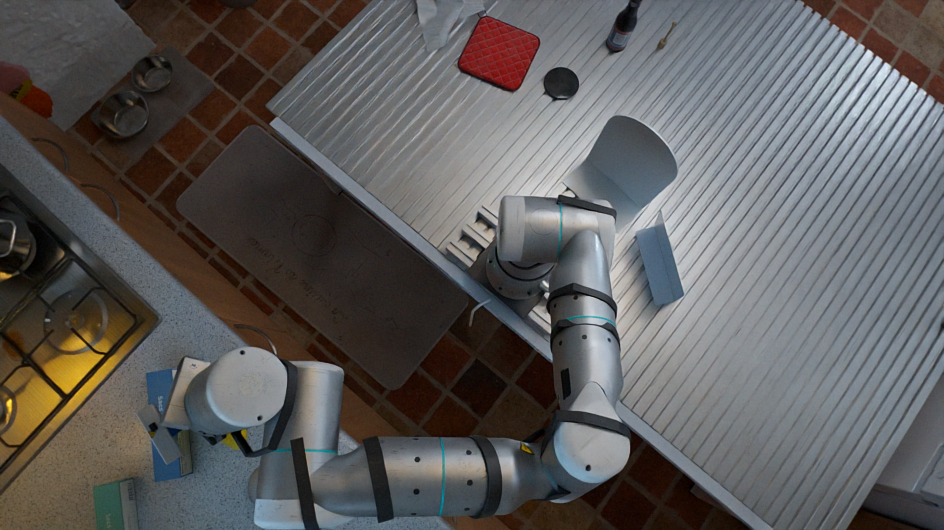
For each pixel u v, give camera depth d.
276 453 0.692
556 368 0.826
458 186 1.428
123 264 1.188
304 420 0.708
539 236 0.937
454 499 0.715
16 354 1.138
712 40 1.540
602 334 0.822
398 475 0.704
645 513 1.964
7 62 1.815
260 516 0.671
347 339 2.052
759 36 1.548
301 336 2.055
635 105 1.491
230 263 2.102
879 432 1.338
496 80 1.482
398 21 1.521
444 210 1.414
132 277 1.183
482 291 1.377
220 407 0.638
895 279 1.414
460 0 1.499
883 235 1.438
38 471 1.096
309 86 1.474
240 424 0.649
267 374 0.680
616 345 0.831
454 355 2.058
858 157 1.487
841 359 1.367
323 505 0.684
